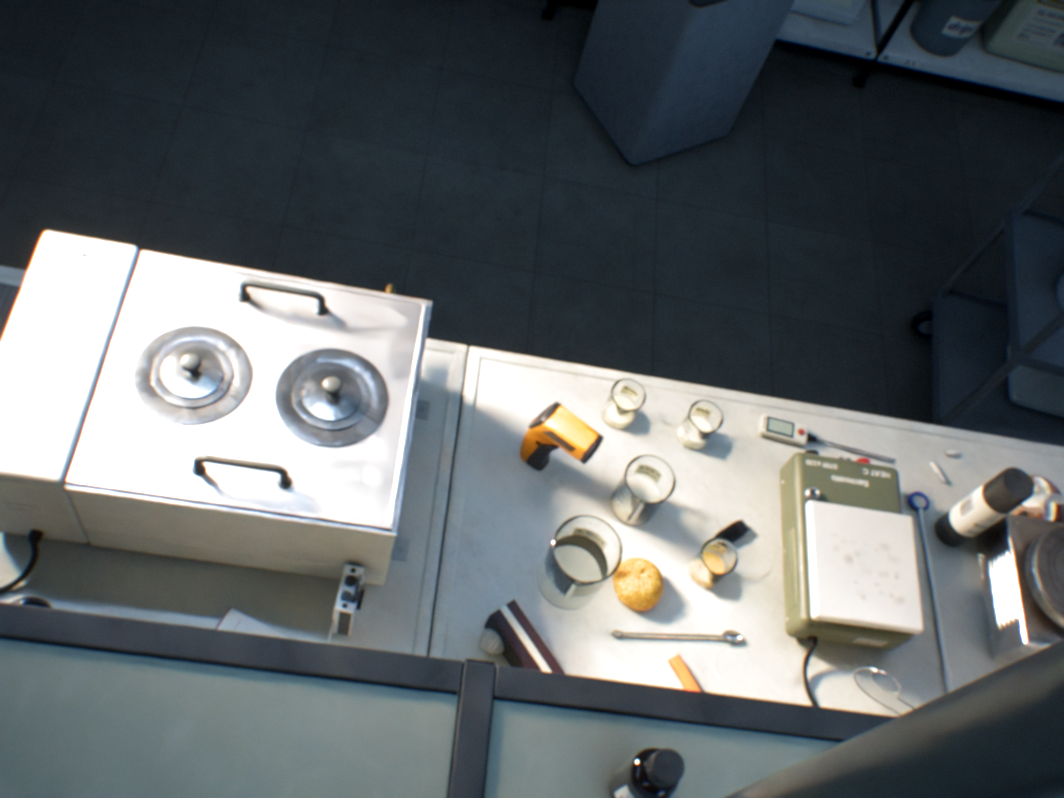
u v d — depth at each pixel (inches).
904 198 130.20
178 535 52.90
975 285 125.78
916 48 134.85
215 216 108.77
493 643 55.86
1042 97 144.69
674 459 65.17
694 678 58.87
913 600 59.10
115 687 30.76
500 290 111.63
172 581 55.58
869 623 57.96
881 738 7.21
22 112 109.95
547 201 118.56
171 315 53.88
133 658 31.23
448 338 107.58
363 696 32.05
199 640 31.71
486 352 65.90
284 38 121.98
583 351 110.15
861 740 7.58
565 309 112.18
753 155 128.41
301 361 54.07
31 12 116.31
